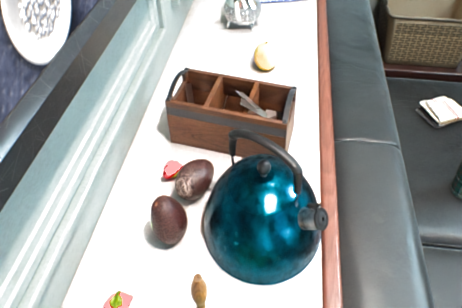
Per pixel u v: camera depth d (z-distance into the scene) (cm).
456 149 160.6
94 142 80.0
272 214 72.9
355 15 158.6
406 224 92.0
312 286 76.3
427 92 185.4
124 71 94.0
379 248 87.5
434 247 132.8
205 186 87.3
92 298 74.4
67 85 55.0
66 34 56.9
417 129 168.4
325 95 115.6
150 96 114.4
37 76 51.0
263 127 91.8
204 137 98.4
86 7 61.9
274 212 73.1
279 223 73.1
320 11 150.0
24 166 46.9
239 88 102.5
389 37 189.5
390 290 81.0
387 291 80.9
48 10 52.4
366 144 109.3
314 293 75.3
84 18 61.2
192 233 84.1
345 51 140.7
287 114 90.6
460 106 172.3
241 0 134.9
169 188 92.3
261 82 100.1
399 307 78.7
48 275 63.9
